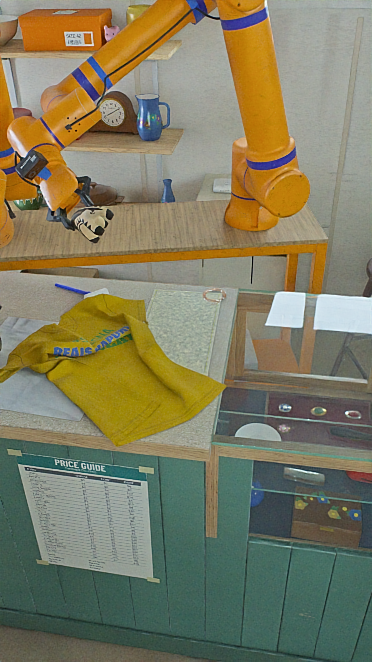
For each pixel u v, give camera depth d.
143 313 1.525
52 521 1.423
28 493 1.373
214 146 2.644
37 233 2.107
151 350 1.351
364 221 2.730
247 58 1.601
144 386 1.291
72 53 2.225
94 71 1.635
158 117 2.435
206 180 2.637
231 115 2.552
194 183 2.762
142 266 3.077
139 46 1.632
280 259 2.544
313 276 2.110
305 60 2.377
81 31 2.224
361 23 2.264
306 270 2.928
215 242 2.022
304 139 2.559
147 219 2.182
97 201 2.627
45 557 1.523
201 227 2.118
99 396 1.269
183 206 2.270
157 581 1.499
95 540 1.439
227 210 2.128
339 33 2.300
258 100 1.674
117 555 1.461
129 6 2.229
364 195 2.658
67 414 1.232
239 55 1.604
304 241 2.024
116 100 2.476
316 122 2.509
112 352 1.397
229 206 2.120
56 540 1.468
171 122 2.614
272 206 1.851
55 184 1.495
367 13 2.244
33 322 1.509
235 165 2.008
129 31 1.624
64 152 2.781
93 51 2.245
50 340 1.434
